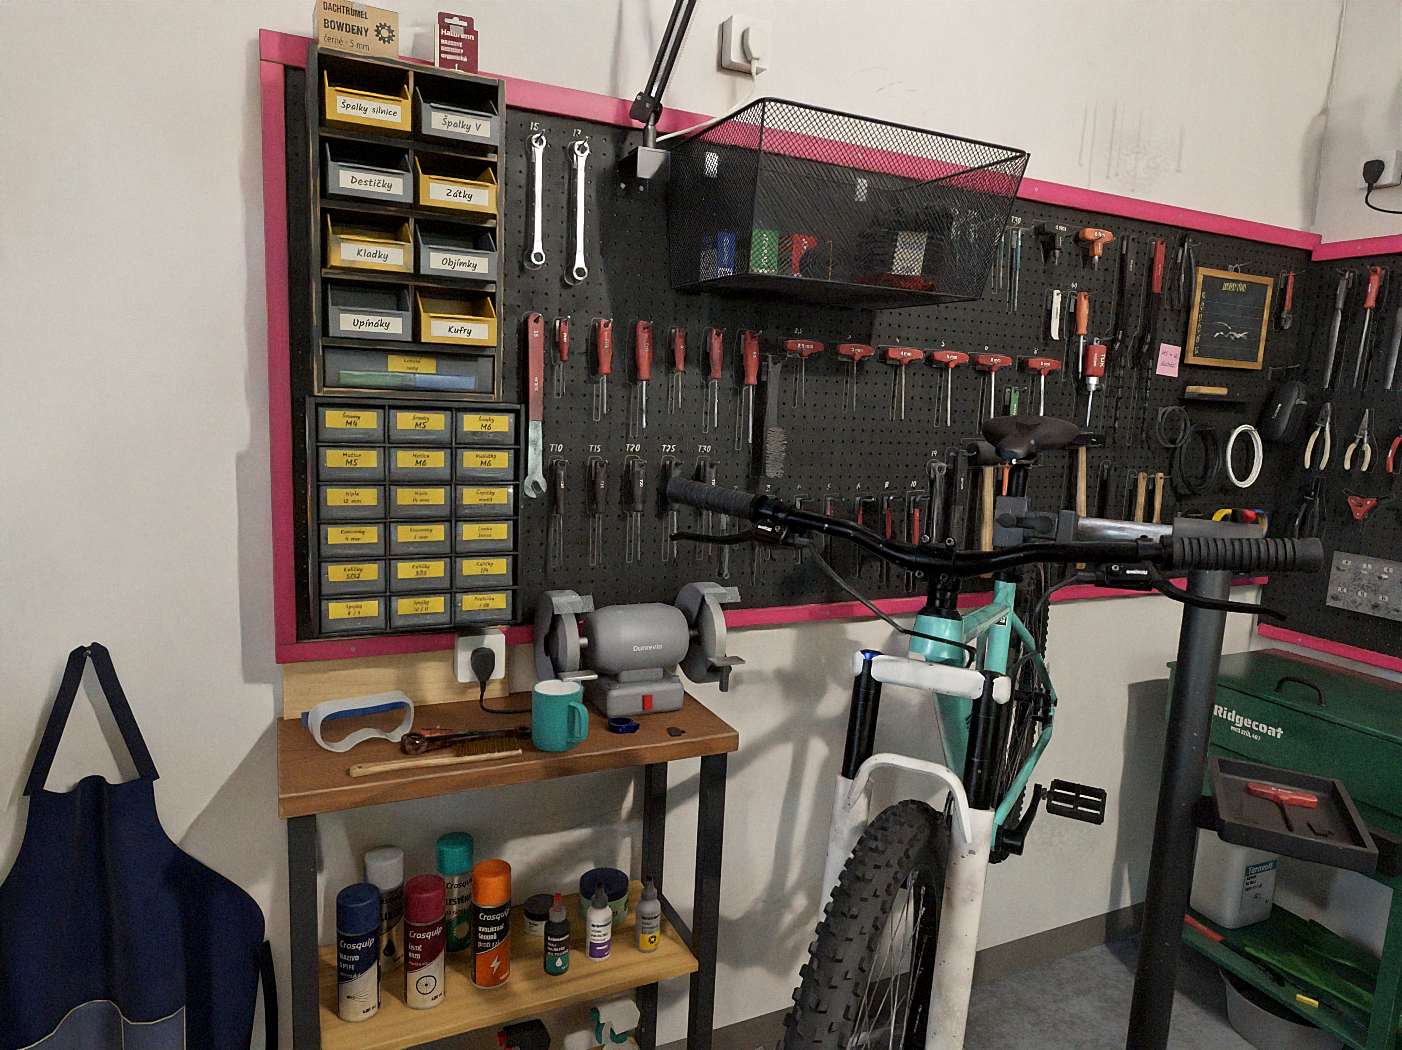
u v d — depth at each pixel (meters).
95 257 1.305
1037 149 2.018
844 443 1.891
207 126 1.338
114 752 1.414
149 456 1.372
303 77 1.363
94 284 1.309
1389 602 2.293
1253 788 1.446
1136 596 2.397
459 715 1.547
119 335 1.332
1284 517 2.528
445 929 1.452
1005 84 1.952
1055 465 2.164
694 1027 1.614
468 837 1.587
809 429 1.849
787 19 1.710
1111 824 2.501
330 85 1.374
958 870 0.932
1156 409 2.286
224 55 1.334
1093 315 2.141
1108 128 2.099
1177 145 2.203
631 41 1.589
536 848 1.755
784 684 1.948
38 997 1.357
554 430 1.617
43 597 1.342
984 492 2.018
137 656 1.407
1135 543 0.879
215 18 1.322
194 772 1.469
